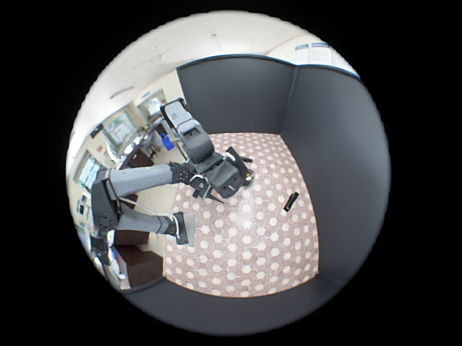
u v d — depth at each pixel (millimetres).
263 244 297
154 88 2031
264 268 224
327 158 253
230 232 348
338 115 126
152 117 4204
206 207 428
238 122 706
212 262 263
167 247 292
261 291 143
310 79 167
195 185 304
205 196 314
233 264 255
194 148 145
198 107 573
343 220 122
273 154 608
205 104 555
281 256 243
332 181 225
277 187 455
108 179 56
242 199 439
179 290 123
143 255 524
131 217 109
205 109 595
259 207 405
